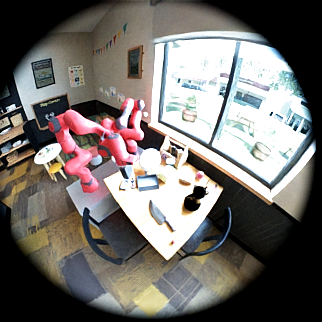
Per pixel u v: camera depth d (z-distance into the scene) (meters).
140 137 1.071
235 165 0.914
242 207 0.846
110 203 1.225
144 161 0.966
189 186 0.916
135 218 0.680
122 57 1.303
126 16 0.831
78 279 0.618
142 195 0.830
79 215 1.242
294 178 0.411
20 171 1.593
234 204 0.917
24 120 1.729
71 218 1.179
